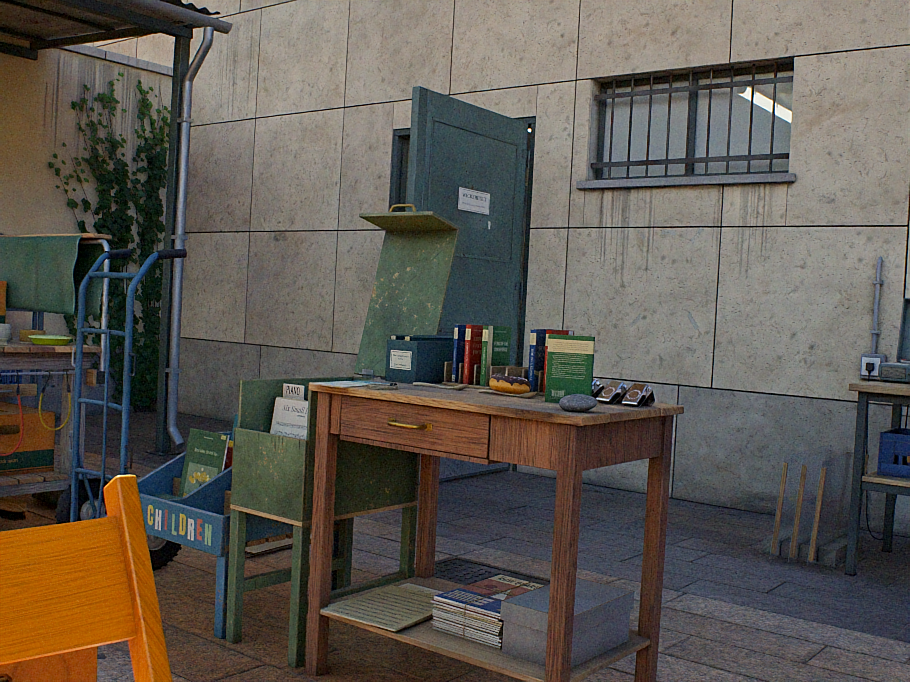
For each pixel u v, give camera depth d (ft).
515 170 19.243
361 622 7.976
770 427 16.487
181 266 19.216
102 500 12.230
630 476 18.103
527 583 8.373
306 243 23.428
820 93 16.000
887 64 15.343
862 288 15.577
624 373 18.197
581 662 7.271
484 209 18.425
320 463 8.251
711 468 17.129
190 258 26.174
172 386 19.254
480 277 18.494
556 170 19.145
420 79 21.289
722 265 17.039
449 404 7.350
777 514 13.098
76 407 11.799
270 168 24.244
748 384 16.733
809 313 16.100
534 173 19.460
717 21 17.112
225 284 25.265
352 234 22.496
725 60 17.020
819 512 12.755
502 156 18.846
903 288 15.195
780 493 13.076
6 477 12.421
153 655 2.608
